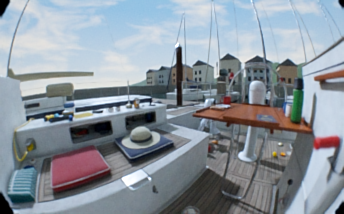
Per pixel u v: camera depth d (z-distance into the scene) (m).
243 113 0.757
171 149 0.869
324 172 0.089
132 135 0.860
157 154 0.796
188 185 0.947
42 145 0.489
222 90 2.719
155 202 0.641
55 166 0.394
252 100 1.144
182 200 0.764
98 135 0.988
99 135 0.990
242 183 0.854
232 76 2.347
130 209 0.486
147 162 0.694
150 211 0.607
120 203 0.442
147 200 0.585
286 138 1.458
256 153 1.312
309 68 0.371
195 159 0.987
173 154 0.796
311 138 0.317
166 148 0.885
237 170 1.063
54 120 0.637
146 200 0.579
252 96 1.139
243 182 0.863
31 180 0.187
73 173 0.403
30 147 0.354
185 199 0.773
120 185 0.466
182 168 0.841
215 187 0.877
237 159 1.269
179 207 0.691
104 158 0.685
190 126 2.303
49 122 0.610
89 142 0.836
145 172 0.603
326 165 0.092
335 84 0.128
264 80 2.030
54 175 0.326
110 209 0.392
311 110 0.365
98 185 0.430
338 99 0.112
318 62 0.248
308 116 0.401
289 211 0.220
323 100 0.233
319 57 0.228
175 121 1.938
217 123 2.465
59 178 0.325
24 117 0.484
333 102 0.148
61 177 0.338
